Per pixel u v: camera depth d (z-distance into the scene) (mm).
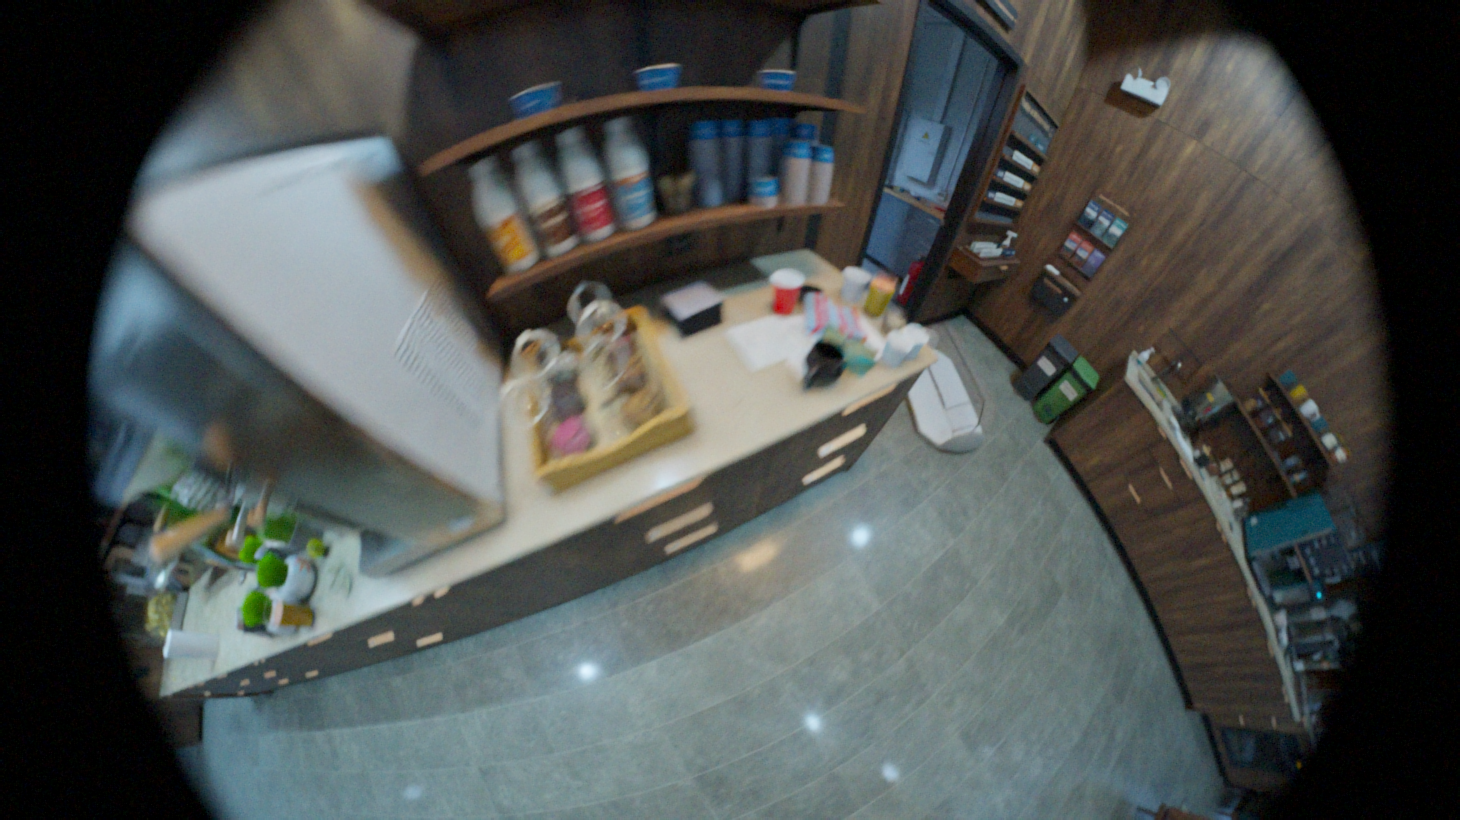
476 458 487
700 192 634
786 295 799
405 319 330
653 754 840
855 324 859
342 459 192
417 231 361
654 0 248
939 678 994
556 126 425
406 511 324
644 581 1286
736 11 317
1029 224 1447
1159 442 811
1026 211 1409
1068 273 1347
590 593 1234
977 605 1169
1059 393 1598
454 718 740
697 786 762
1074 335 1507
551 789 655
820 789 746
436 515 378
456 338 508
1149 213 583
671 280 989
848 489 1548
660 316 873
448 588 494
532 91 242
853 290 887
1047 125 767
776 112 612
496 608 771
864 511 1482
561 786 675
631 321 763
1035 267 1590
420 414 343
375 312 252
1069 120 691
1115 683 684
